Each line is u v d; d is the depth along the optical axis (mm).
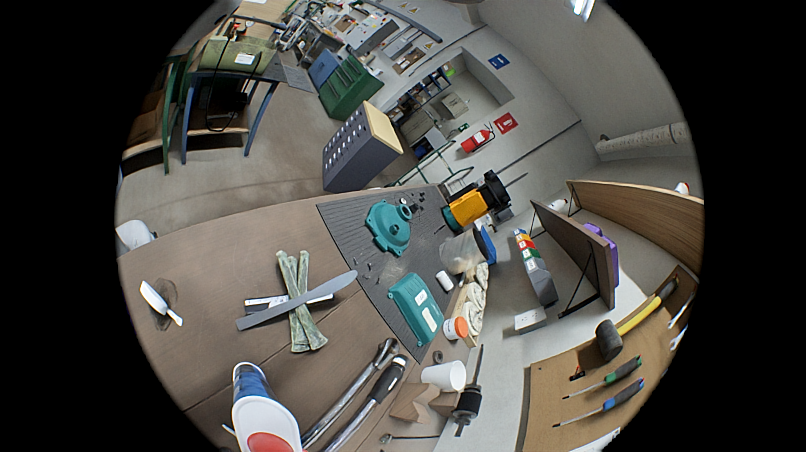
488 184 831
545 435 98
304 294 227
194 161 577
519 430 160
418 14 1574
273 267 241
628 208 357
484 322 683
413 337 398
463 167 2048
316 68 2137
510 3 602
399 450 167
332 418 144
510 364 393
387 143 1352
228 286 163
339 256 366
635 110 342
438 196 1106
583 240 397
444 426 275
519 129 1651
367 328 326
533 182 1733
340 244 378
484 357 490
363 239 442
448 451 184
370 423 190
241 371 92
